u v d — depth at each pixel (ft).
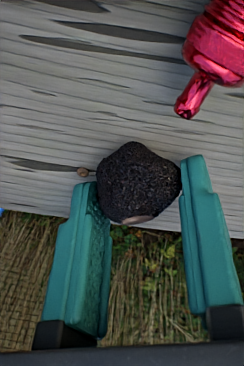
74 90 0.459
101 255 0.493
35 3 0.379
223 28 0.318
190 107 0.396
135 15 0.385
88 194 0.503
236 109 0.470
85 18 0.389
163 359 0.282
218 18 0.316
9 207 0.643
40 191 0.603
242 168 0.549
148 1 0.374
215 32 0.319
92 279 0.452
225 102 0.464
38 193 0.608
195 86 0.381
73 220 0.474
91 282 0.442
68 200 0.620
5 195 0.620
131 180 0.442
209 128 0.492
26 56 0.428
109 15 0.386
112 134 0.507
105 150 0.534
